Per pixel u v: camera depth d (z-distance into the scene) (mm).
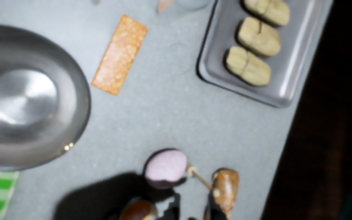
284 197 2057
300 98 1913
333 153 2261
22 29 228
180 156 360
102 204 363
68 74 283
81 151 335
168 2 351
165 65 367
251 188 503
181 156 361
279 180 1986
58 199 333
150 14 343
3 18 271
